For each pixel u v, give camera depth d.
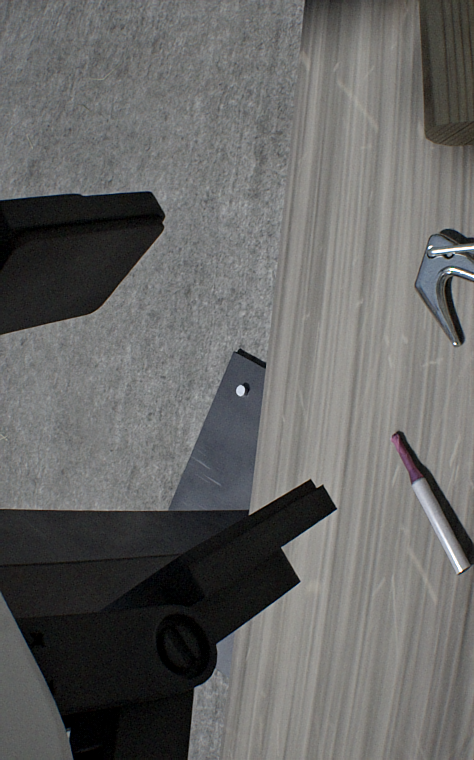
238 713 0.332
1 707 0.078
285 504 0.133
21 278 0.136
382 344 0.318
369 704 0.301
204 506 1.353
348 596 0.313
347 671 0.308
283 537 0.127
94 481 1.505
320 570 0.321
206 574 0.113
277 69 1.397
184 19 1.535
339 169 0.338
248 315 1.367
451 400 0.300
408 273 0.316
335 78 0.344
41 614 0.731
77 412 1.548
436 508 0.292
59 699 0.091
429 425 0.304
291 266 0.345
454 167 0.309
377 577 0.307
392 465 0.310
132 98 1.579
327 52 0.348
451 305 0.304
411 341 0.312
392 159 0.325
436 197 0.312
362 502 0.315
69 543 0.779
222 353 1.385
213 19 1.494
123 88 1.597
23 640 0.088
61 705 0.091
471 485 0.292
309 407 0.332
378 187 0.327
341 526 0.318
